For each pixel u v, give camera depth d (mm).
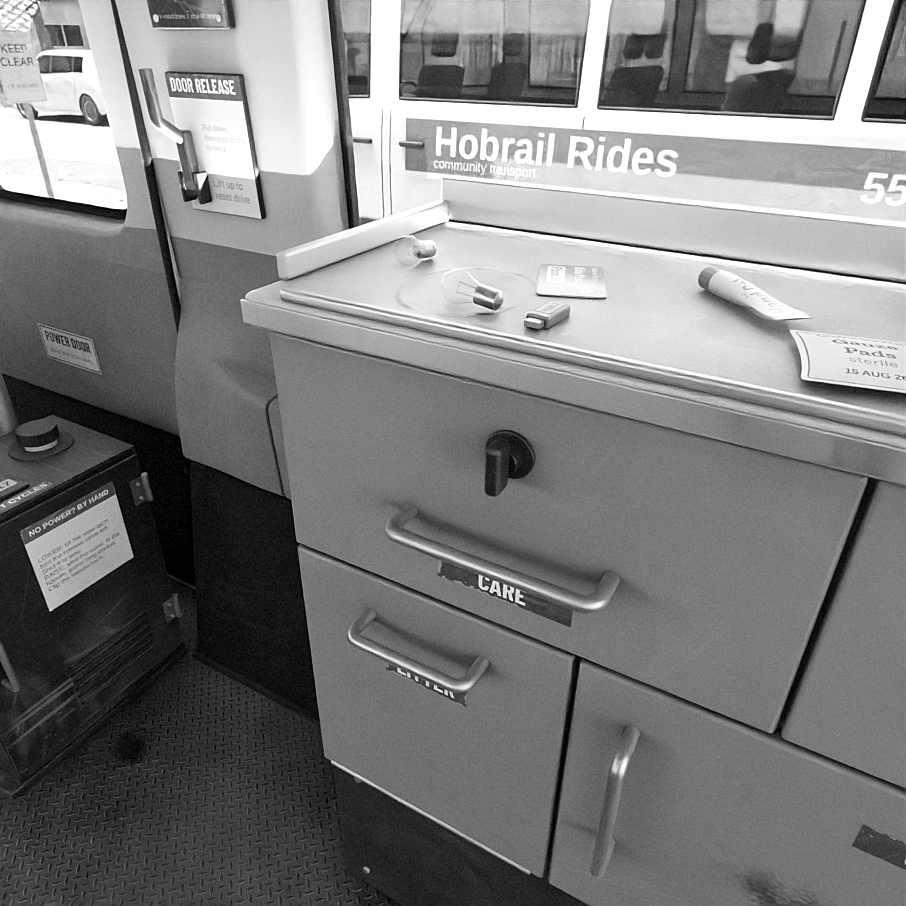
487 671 612
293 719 1211
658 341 461
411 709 698
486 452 465
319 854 1010
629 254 653
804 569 421
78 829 1038
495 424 489
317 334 517
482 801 707
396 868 909
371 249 658
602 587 481
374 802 860
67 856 1004
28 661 1036
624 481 457
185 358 1093
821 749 472
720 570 450
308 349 548
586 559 502
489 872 796
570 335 469
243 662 1272
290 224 910
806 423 371
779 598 438
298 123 829
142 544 1168
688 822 569
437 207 737
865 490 400
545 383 438
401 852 882
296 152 850
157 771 1122
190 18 816
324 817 1059
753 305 493
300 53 787
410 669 598
